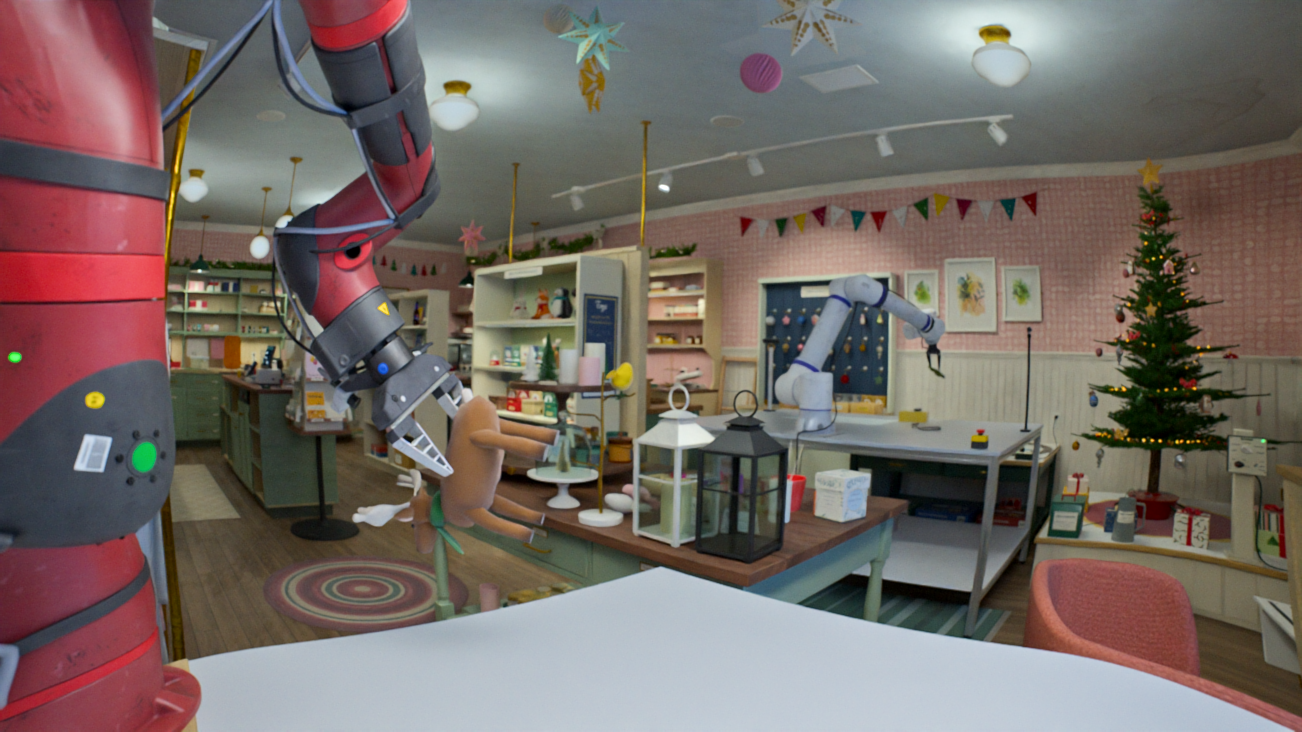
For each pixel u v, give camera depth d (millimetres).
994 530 3380
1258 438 2150
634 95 3656
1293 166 3040
